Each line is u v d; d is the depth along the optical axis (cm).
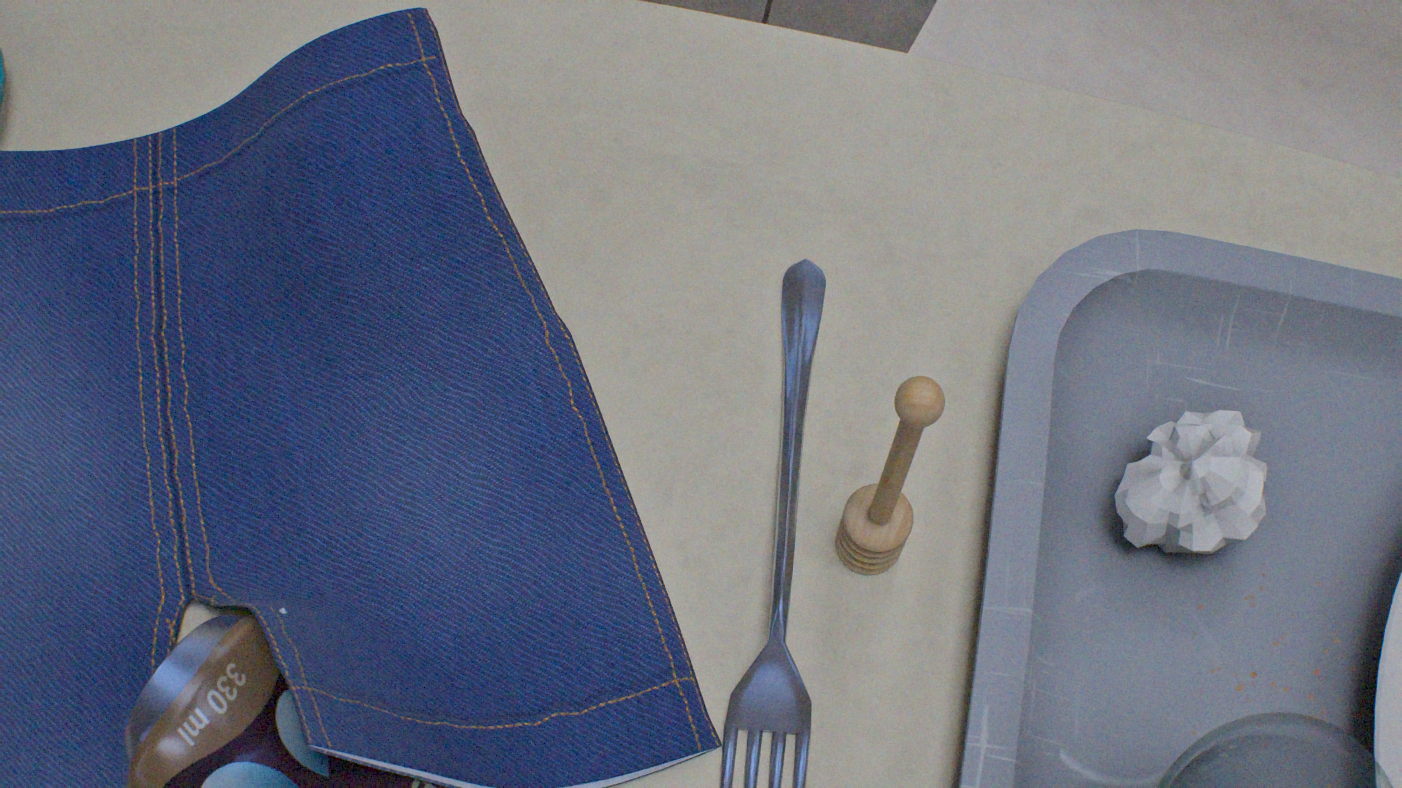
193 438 46.6
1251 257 48.1
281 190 46.8
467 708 42.6
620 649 44.4
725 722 43.5
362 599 44.6
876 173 51.4
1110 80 91.0
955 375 48.5
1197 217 51.2
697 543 46.1
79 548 44.8
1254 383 48.3
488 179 46.6
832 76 53.0
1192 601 45.3
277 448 46.6
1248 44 94.3
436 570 45.2
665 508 46.5
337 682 40.0
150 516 45.4
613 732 43.2
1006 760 41.4
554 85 52.5
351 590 44.8
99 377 47.3
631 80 52.7
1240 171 52.1
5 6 53.8
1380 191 52.1
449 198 46.3
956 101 52.7
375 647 43.0
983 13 91.4
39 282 48.6
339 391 46.9
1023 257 50.3
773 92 52.6
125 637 43.6
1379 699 41.5
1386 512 46.6
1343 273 48.1
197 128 50.8
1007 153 52.0
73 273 48.8
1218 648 44.7
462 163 46.4
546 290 47.6
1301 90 92.7
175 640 44.2
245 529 45.4
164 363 47.6
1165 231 48.4
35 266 48.7
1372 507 46.7
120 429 46.6
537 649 44.3
